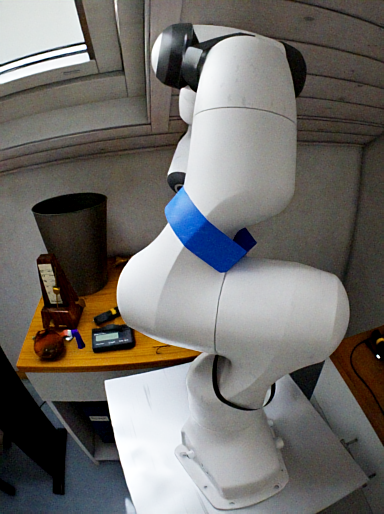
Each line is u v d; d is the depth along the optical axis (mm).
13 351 1351
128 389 597
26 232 1102
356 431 572
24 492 779
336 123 935
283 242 1320
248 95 253
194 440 402
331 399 717
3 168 931
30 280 1195
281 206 289
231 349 282
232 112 258
